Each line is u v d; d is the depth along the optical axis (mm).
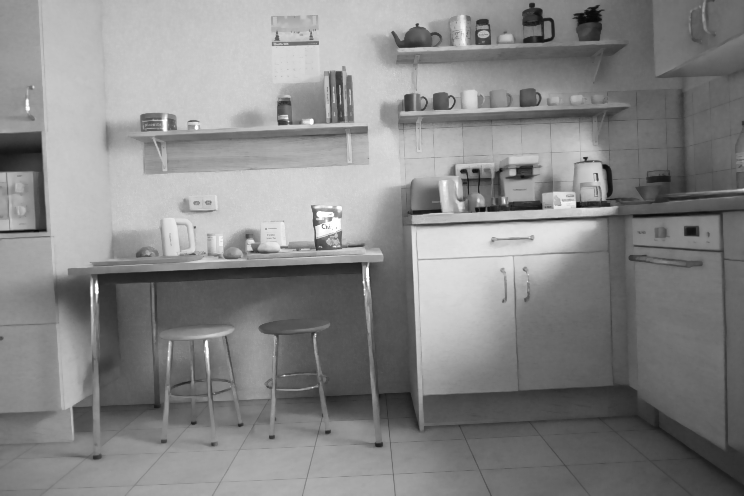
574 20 2989
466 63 2989
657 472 1944
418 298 2428
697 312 1893
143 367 3016
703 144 2830
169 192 2992
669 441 2206
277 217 3001
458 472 2022
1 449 2430
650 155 3003
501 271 2425
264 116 2986
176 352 3015
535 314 2435
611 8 2989
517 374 2453
